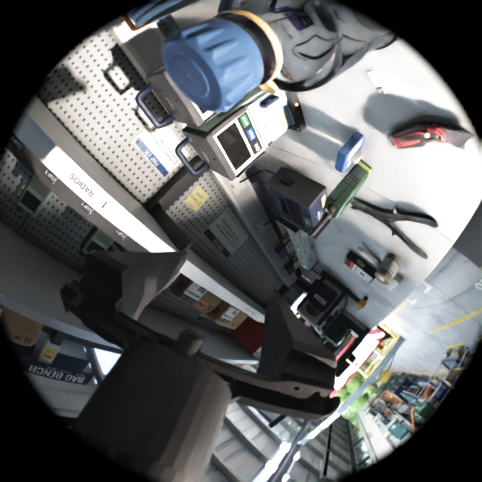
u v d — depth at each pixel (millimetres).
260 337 1353
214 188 834
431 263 415
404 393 4053
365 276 736
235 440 2833
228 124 351
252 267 1293
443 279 1520
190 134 372
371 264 700
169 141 618
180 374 73
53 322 361
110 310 108
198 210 840
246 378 95
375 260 635
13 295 275
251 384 101
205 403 70
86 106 397
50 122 273
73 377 737
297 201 599
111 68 378
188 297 714
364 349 4329
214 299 803
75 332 417
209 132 340
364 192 469
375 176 400
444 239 331
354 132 354
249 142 399
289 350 101
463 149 173
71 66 299
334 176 518
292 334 109
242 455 2485
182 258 173
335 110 345
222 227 967
